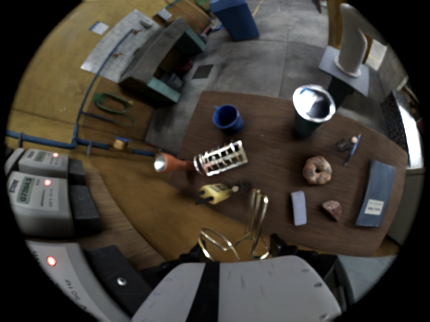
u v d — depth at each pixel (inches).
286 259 2.47
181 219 12.68
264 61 49.00
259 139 16.20
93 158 17.60
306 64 39.23
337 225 9.68
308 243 11.04
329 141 11.94
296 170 13.62
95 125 48.83
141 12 30.41
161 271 2.90
